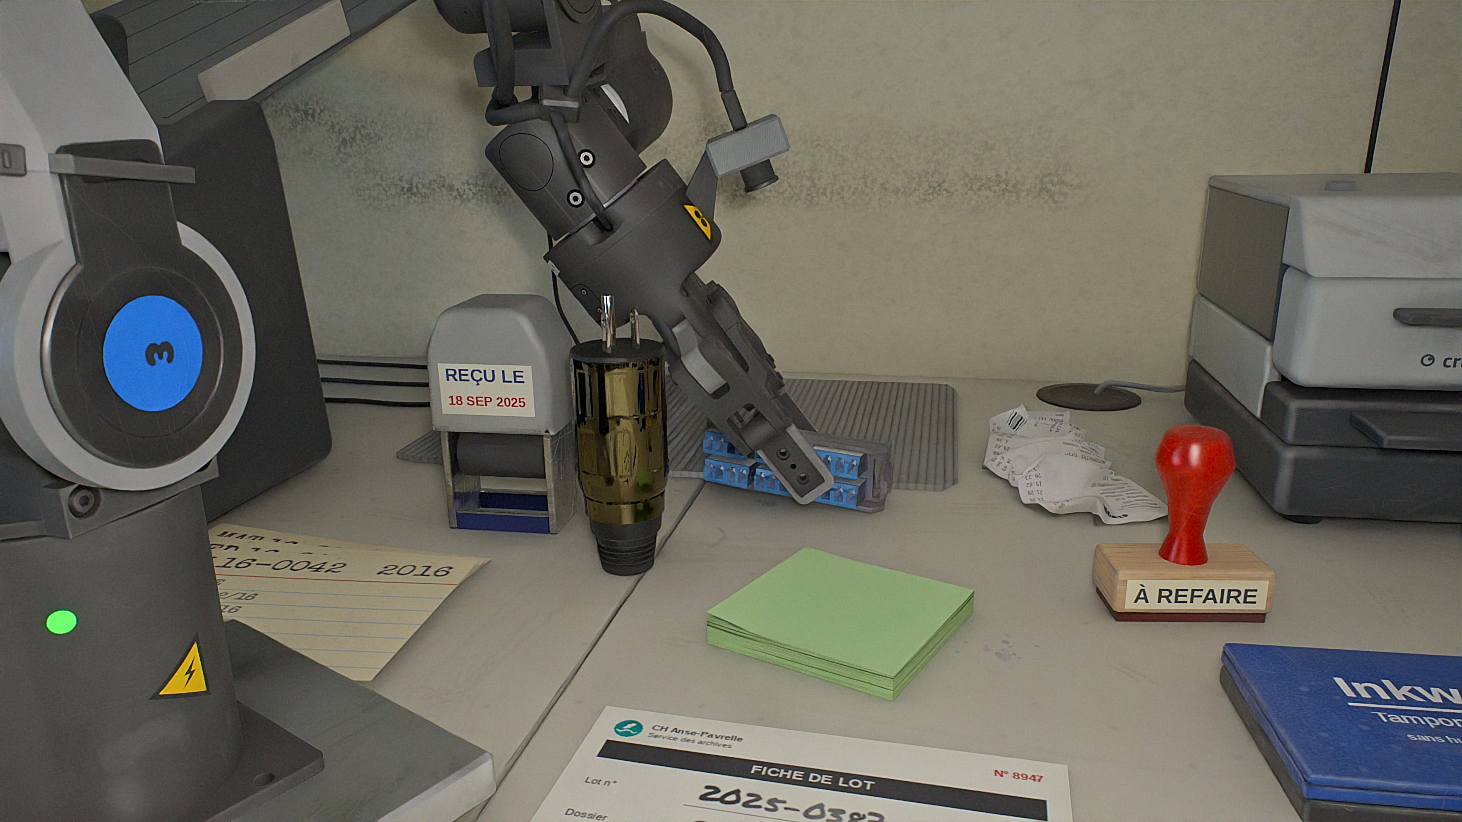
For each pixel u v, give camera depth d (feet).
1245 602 1.292
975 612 1.345
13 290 0.679
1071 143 2.344
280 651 1.153
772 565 1.493
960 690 1.167
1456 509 1.542
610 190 1.515
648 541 1.460
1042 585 1.418
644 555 1.463
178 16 2.373
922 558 1.508
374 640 1.267
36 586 0.763
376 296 2.826
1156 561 1.317
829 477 1.651
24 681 0.774
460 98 2.617
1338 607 1.345
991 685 1.176
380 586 1.415
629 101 1.625
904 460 1.892
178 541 0.839
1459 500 1.538
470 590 1.432
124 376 0.743
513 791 1.007
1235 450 1.790
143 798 0.839
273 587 1.420
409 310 2.817
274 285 1.751
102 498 0.771
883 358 2.576
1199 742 1.067
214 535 1.626
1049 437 1.835
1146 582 1.290
